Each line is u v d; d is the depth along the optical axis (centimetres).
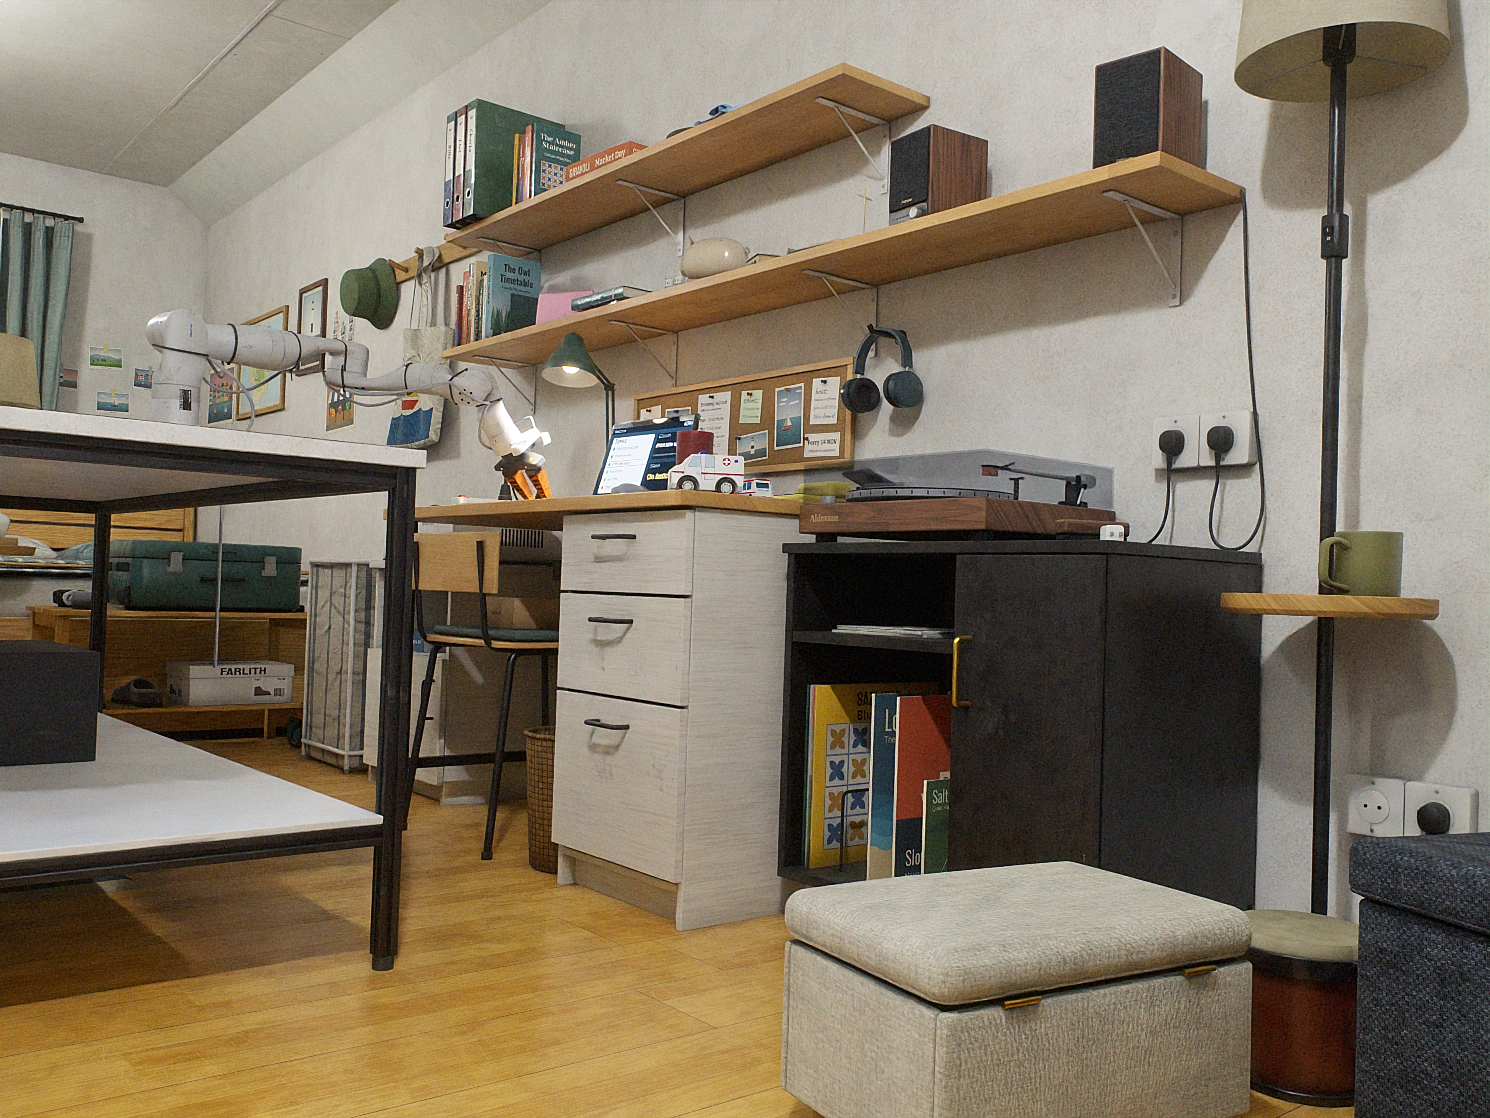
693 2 318.6
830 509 211.5
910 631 205.3
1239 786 190.5
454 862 257.4
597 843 229.1
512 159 353.1
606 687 228.9
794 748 219.0
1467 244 174.4
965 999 113.3
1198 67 207.6
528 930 209.0
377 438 460.3
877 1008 120.3
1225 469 201.0
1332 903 185.1
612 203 324.9
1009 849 178.1
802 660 220.1
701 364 309.8
